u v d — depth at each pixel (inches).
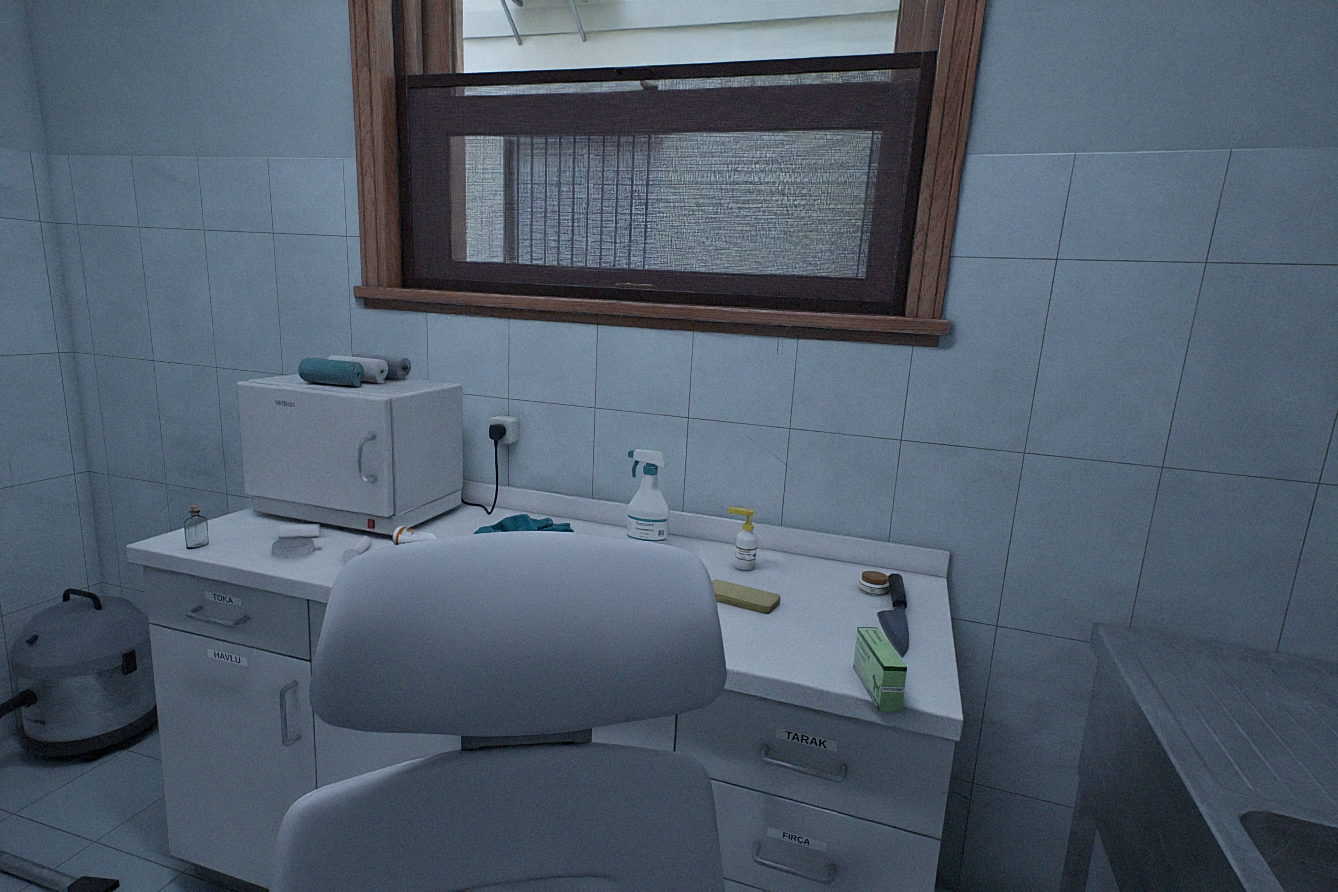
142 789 86.25
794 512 69.78
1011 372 61.60
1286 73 52.92
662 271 75.48
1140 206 56.68
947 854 71.41
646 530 67.07
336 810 25.73
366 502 66.92
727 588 58.91
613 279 74.23
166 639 66.25
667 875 28.33
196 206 85.49
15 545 92.80
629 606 26.72
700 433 71.28
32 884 73.09
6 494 91.23
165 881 73.78
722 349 69.01
